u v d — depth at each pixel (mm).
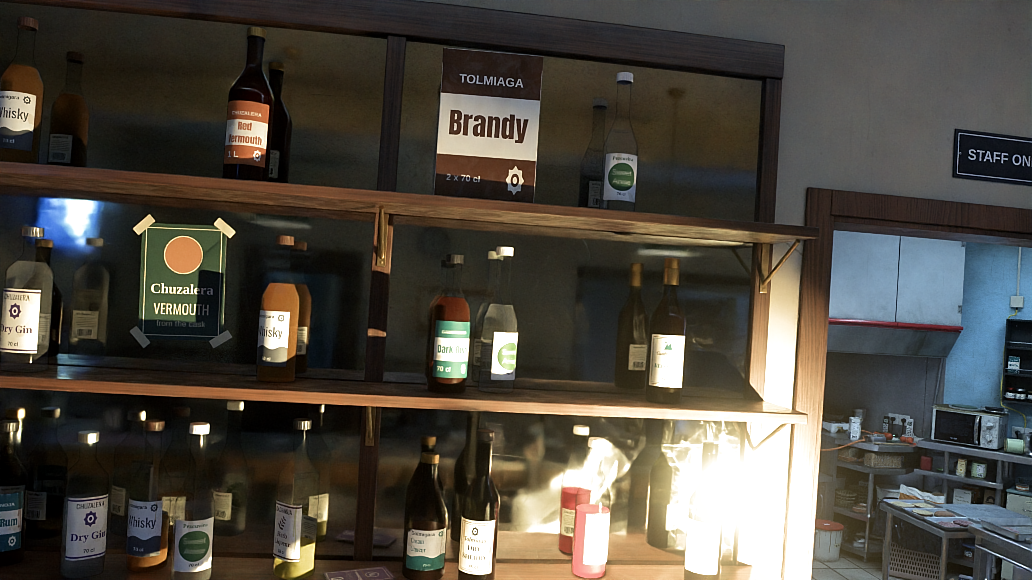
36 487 1525
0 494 1400
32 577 1376
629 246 1704
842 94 1790
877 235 5740
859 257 5718
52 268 1530
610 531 1697
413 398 1422
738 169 1741
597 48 1674
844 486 6249
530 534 1671
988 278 5839
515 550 1666
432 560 1505
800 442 1760
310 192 1396
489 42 1640
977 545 3461
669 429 1716
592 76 1693
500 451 1662
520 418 1668
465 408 1436
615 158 1556
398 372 1630
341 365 1613
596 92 1694
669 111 1718
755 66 1727
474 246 1654
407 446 1633
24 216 1523
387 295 1614
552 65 1680
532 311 1672
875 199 1788
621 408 1479
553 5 1690
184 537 1390
